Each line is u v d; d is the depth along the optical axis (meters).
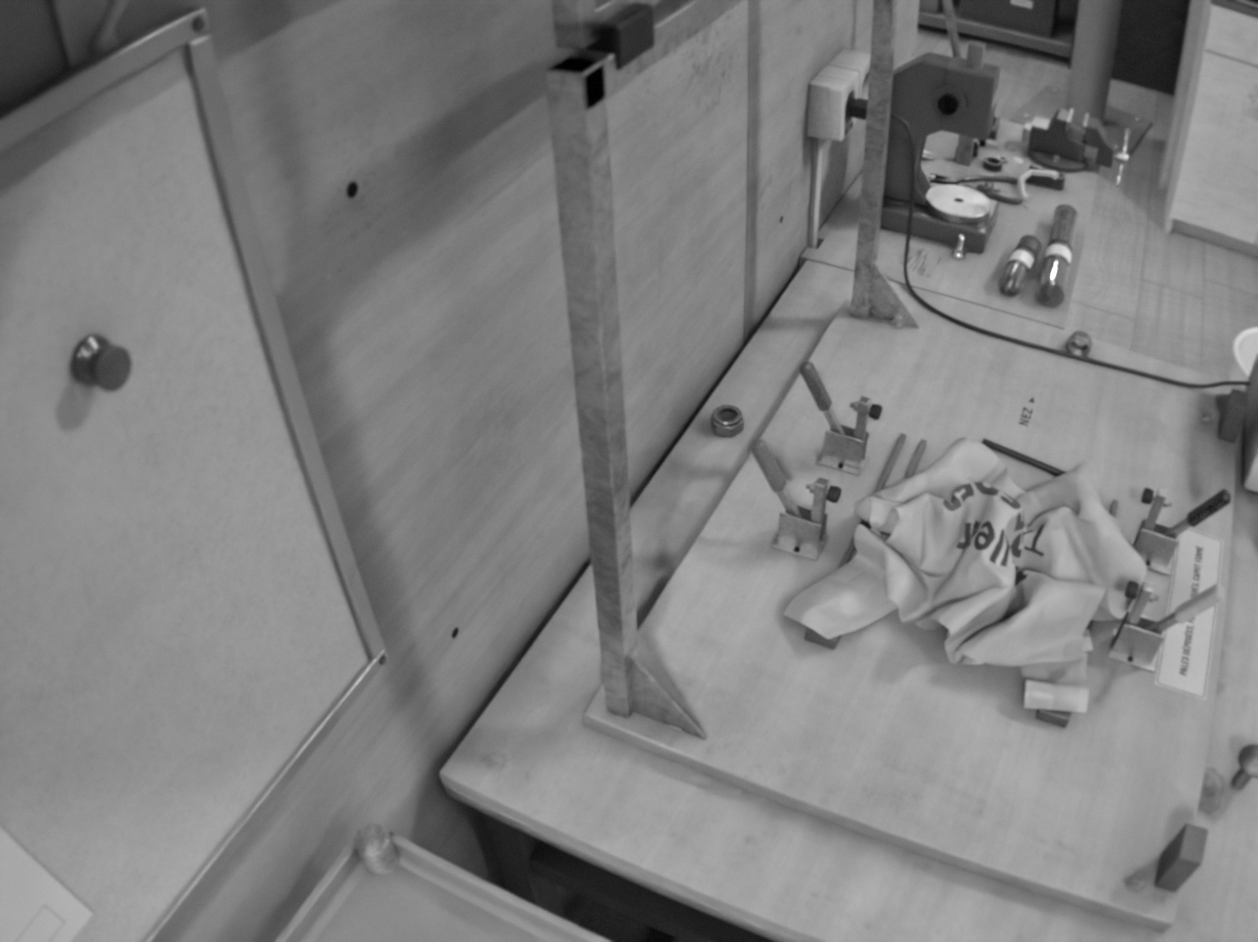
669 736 0.764
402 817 0.763
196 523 0.467
